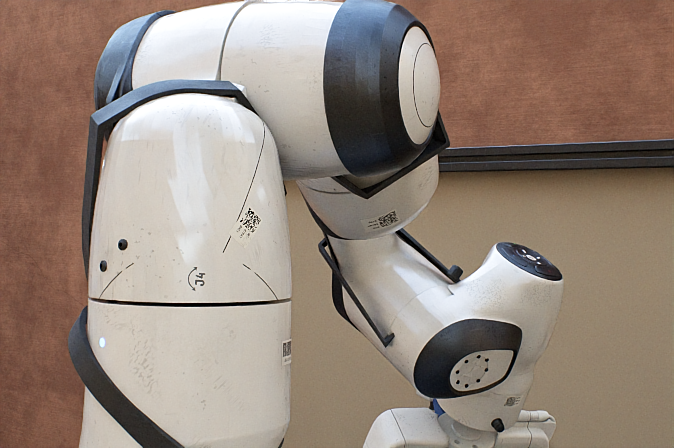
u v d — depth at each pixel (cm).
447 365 90.7
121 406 51.7
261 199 53.5
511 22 198.6
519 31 197.4
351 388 196.4
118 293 52.1
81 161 294.8
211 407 51.5
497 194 174.2
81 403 296.9
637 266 157.8
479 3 203.4
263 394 53.2
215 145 52.4
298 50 57.8
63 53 299.9
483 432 107.4
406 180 74.9
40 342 310.7
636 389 158.3
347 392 197.1
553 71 192.7
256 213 53.1
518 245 99.1
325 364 200.7
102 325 52.9
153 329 51.3
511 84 198.8
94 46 289.6
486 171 175.5
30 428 315.2
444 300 92.8
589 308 163.3
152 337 51.3
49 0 304.2
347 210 75.8
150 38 62.6
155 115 53.0
